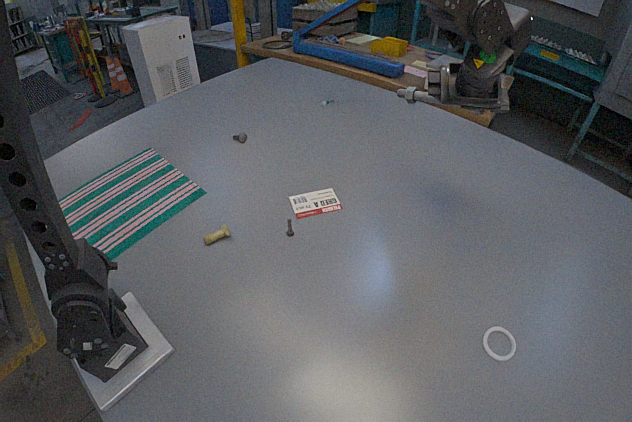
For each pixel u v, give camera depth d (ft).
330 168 2.429
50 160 2.612
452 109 3.412
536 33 8.162
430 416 1.164
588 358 1.261
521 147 2.769
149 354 1.302
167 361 1.335
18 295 4.319
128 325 1.266
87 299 0.924
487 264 1.759
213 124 2.963
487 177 2.387
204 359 1.358
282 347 1.420
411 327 1.488
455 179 2.356
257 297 1.618
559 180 2.395
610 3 6.001
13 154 0.641
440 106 3.495
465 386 1.249
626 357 1.219
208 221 2.014
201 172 2.397
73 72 13.998
